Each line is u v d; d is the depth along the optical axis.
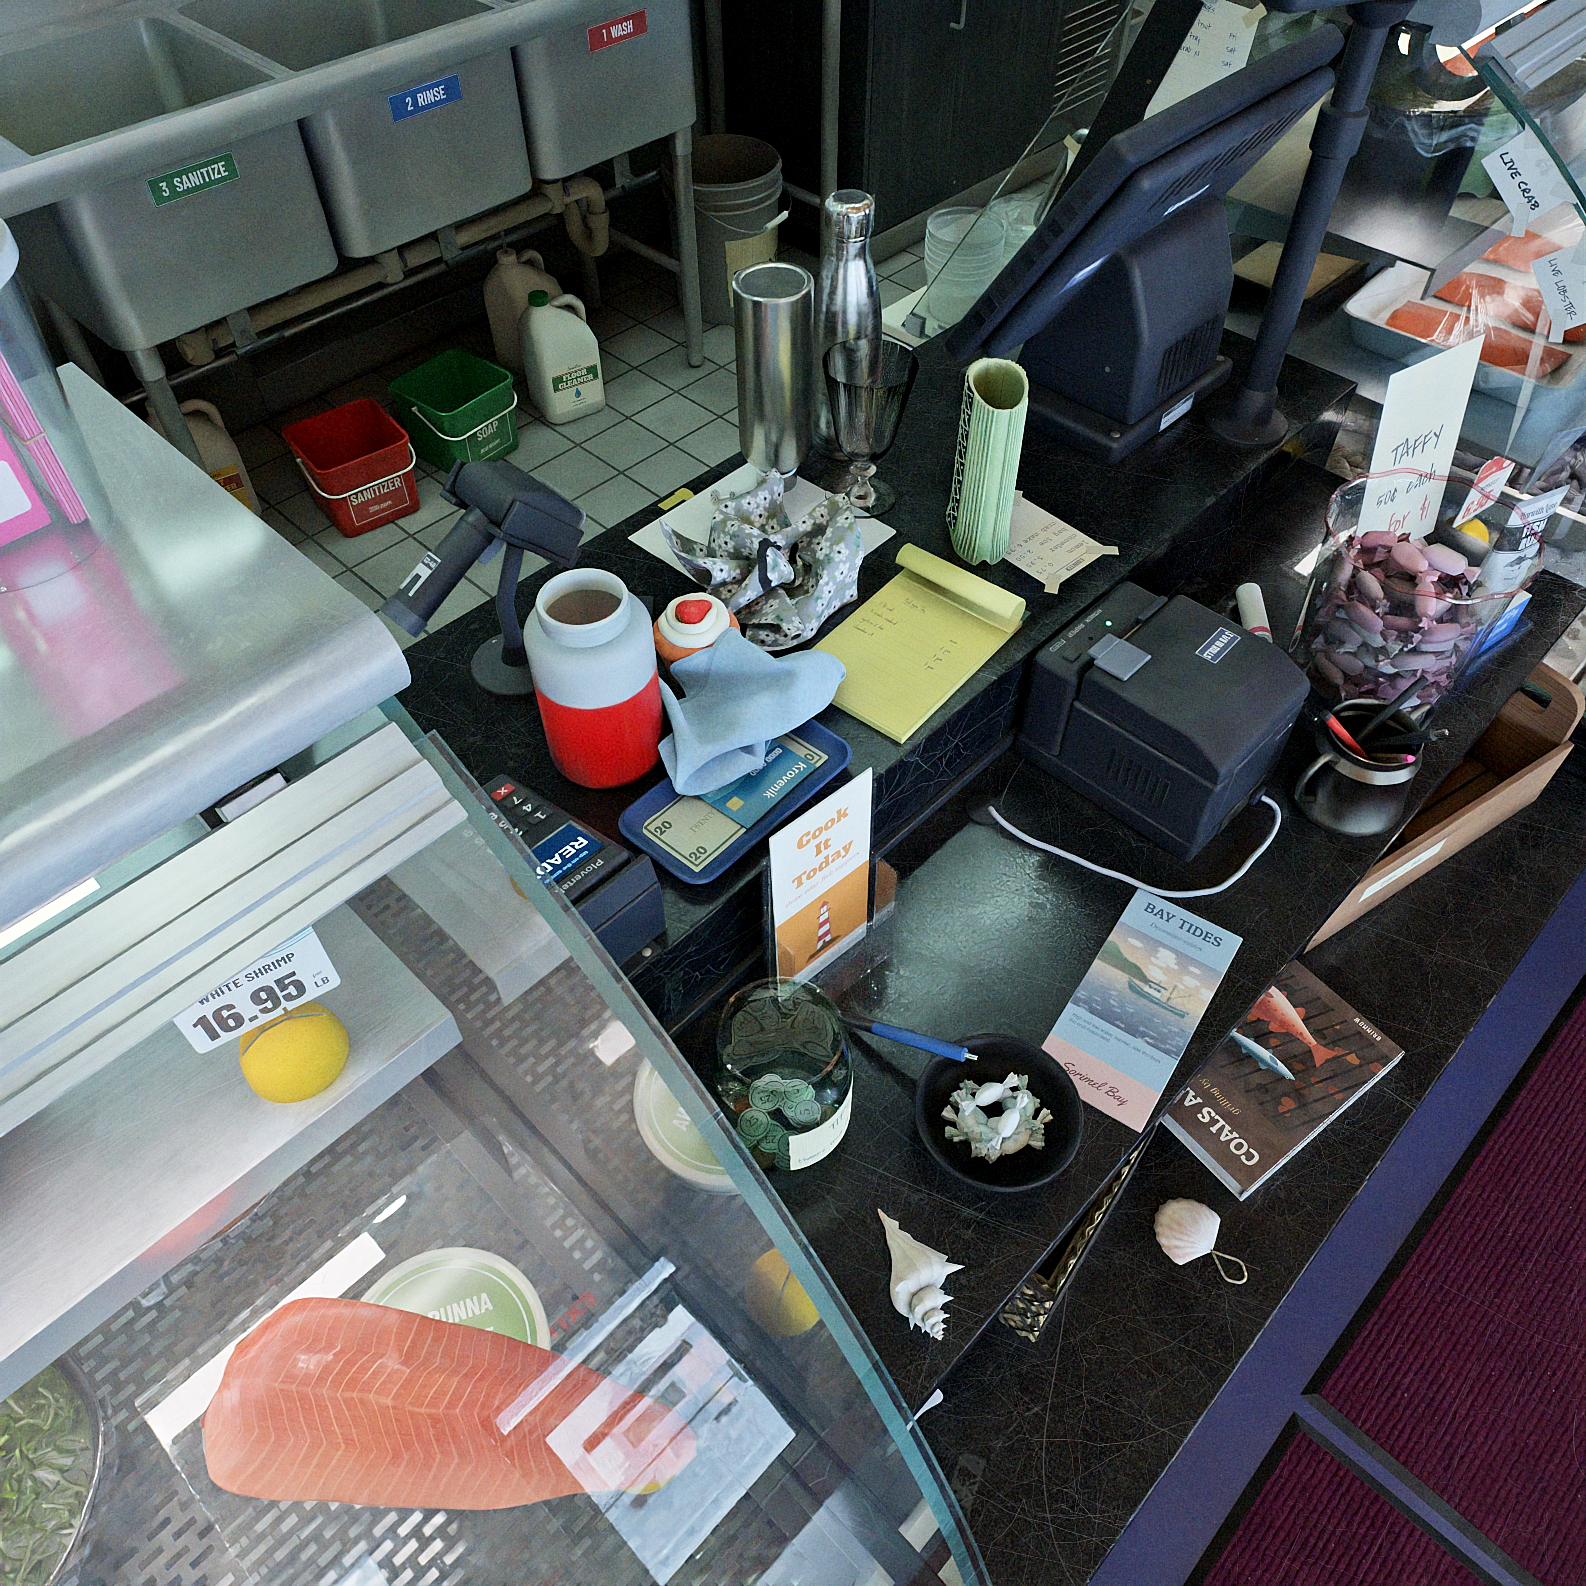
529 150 2.449
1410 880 1.356
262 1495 0.741
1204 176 1.139
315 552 2.642
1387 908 1.346
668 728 1.050
